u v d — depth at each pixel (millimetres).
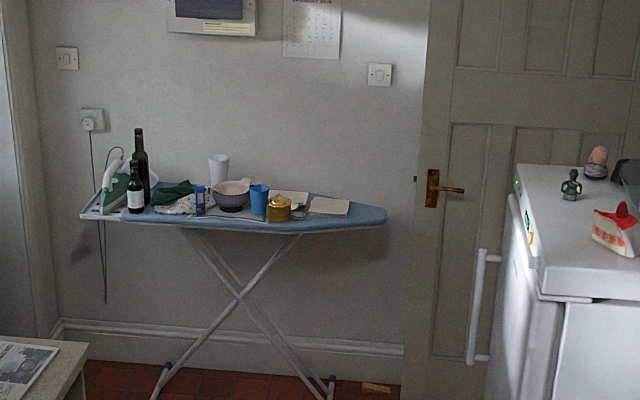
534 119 3161
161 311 3844
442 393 3667
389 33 3267
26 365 2339
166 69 3412
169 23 3250
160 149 3546
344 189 3529
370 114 3396
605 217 1770
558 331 1769
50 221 3728
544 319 1748
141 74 3431
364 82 3350
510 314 2049
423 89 3183
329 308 3750
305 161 3500
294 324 3799
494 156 3237
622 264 1718
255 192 3235
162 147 3542
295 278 3711
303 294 3736
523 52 3078
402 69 3315
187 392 3749
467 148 3255
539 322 1752
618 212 1748
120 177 3448
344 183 3519
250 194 3262
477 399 3652
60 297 3871
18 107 3302
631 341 1747
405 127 3402
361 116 3403
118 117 3511
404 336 3764
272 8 3277
